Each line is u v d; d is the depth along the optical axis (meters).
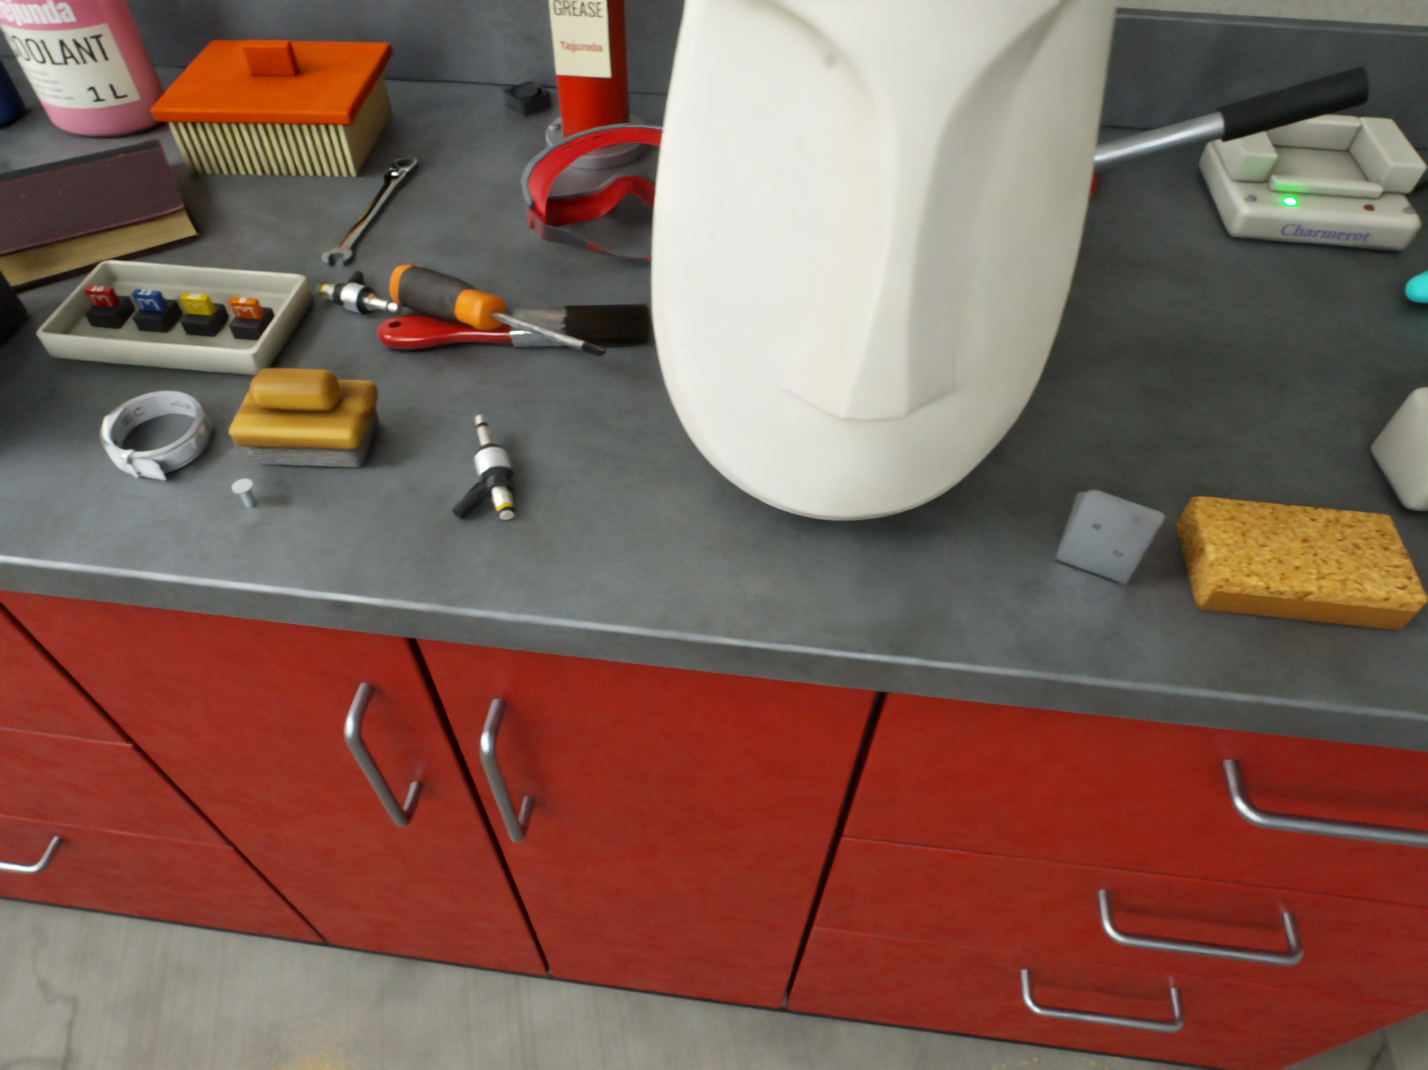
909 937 0.866
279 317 0.643
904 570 0.531
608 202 0.762
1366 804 0.575
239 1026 1.186
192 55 0.930
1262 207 0.729
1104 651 0.497
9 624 0.622
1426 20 0.789
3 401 0.618
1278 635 0.504
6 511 0.556
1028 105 0.369
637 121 0.845
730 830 0.727
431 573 0.528
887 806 0.661
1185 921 0.755
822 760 0.620
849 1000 1.054
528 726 0.636
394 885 0.944
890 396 0.426
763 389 0.469
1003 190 0.389
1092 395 0.628
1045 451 0.593
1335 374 0.645
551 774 0.691
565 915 0.946
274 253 0.729
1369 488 0.575
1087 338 0.667
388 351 0.652
